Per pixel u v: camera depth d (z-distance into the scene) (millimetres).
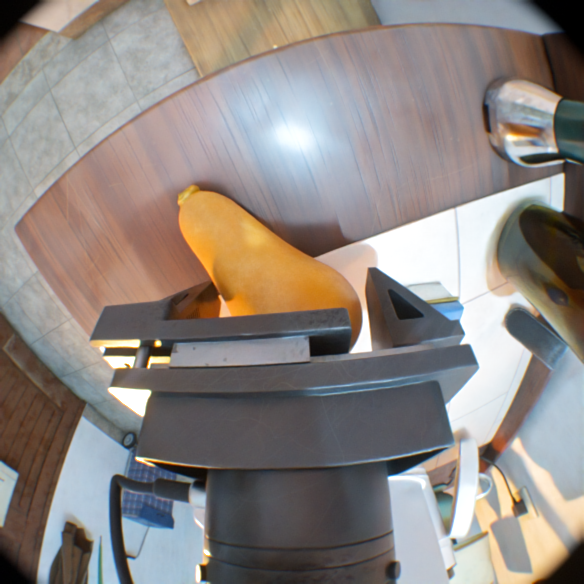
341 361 66
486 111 121
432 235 167
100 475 1290
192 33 271
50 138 662
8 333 1046
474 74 107
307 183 148
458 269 184
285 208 155
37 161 695
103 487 1255
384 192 153
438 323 99
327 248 171
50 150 688
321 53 106
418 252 174
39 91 538
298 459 54
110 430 1575
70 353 1235
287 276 123
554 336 170
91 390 1415
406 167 145
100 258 159
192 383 66
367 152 139
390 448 53
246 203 151
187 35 271
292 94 119
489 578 270
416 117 127
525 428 332
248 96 118
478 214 160
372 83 116
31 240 142
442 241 170
